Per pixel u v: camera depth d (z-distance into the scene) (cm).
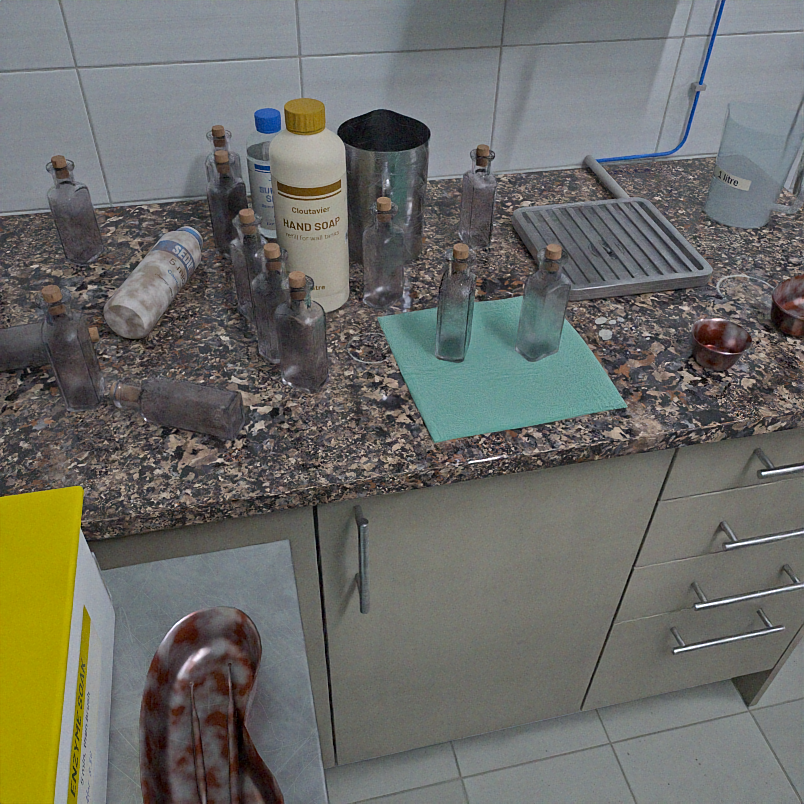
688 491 100.1
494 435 83.3
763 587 122.8
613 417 85.9
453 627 109.2
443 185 125.4
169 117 111.5
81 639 53.7
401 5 108.7
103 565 83.8
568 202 122.3
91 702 54.1
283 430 83.0
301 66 111.1
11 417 83.3
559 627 116.3
